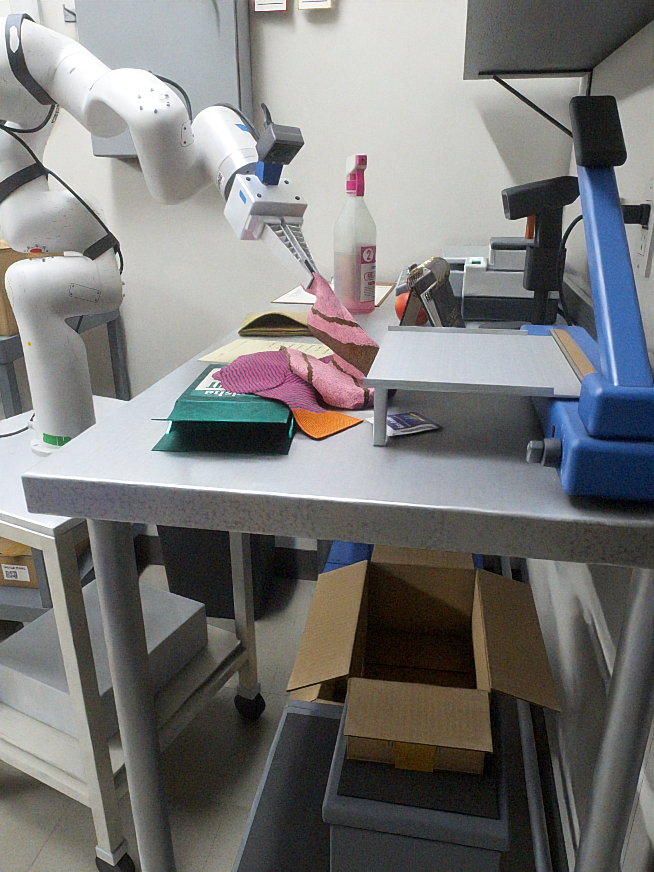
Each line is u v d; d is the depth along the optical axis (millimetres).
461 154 1512
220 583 1775
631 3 801
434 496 531
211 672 1316
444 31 1430
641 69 934
